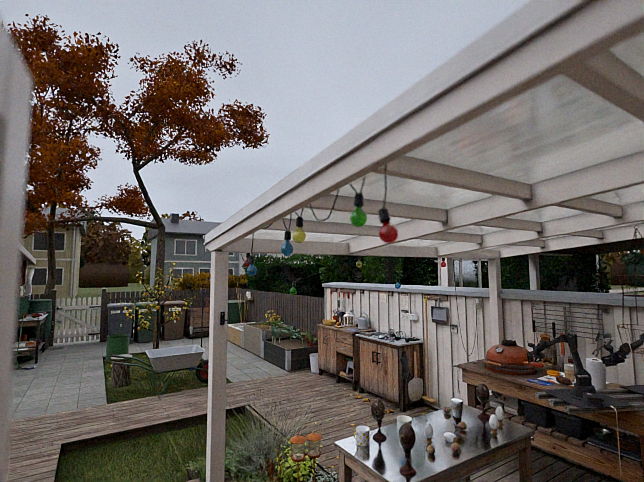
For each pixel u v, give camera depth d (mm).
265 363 7297
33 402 5151
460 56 804
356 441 2146
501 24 724
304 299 7970
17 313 6911
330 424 4377
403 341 5000
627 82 837
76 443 3999
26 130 449
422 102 881
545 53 654
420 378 4931
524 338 3904
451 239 2961
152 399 5256
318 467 3427
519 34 691
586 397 2448
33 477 3266
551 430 2991
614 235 3249
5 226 389
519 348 3432
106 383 6114
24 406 4998
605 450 2655
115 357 6097
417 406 4949
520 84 696
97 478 3439
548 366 3567
